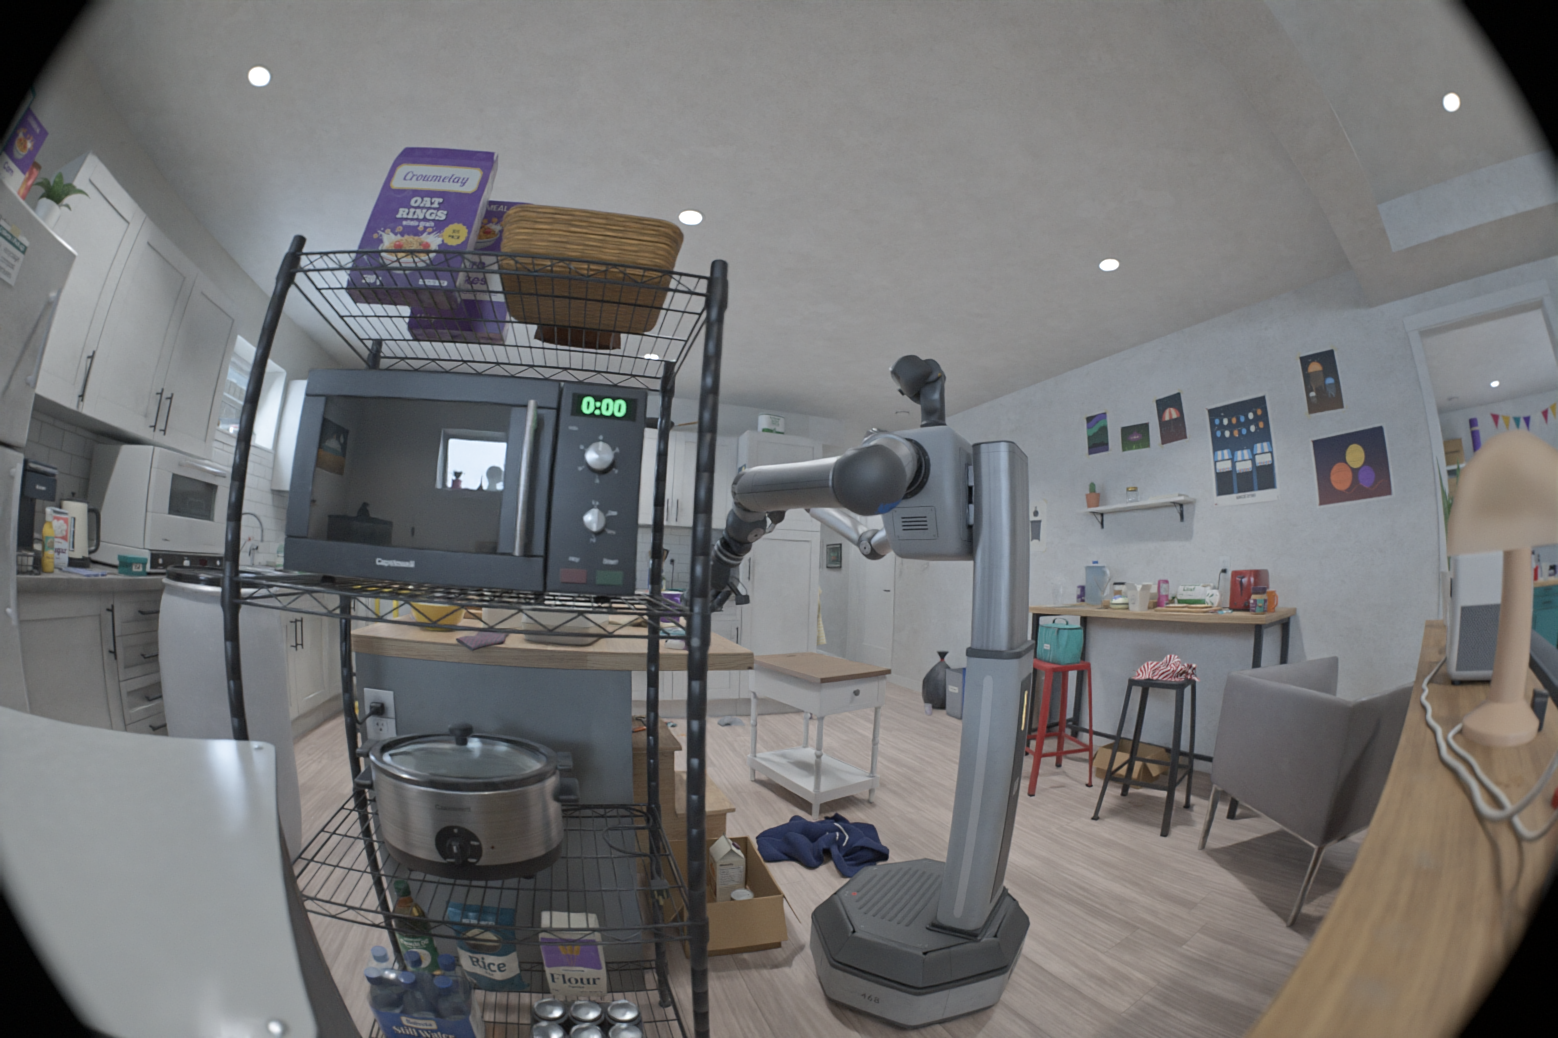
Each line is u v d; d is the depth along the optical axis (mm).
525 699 971
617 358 3530
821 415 4810
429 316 724
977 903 918
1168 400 2543
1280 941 667
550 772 694
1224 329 2135
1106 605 2542
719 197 1845
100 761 139
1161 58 840
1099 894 1268
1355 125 617
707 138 1508
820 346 3290
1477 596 213
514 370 3682
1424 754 158
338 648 2571
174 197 919
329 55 766
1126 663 2723
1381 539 1292
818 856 1712
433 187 648
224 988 68
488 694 945
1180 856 1349
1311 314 1596
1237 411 2100
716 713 3779
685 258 2296
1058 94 1124
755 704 2587
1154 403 2641
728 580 1020
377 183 1449
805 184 1755
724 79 1238
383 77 952
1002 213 1793
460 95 1139
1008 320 2708
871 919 1018
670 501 4000
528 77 1135
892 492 679
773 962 1124
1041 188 1593
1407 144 491
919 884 1166
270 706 1066
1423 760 152
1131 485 2809
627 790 1021
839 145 1528
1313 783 837
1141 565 2705
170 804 167
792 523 4039
